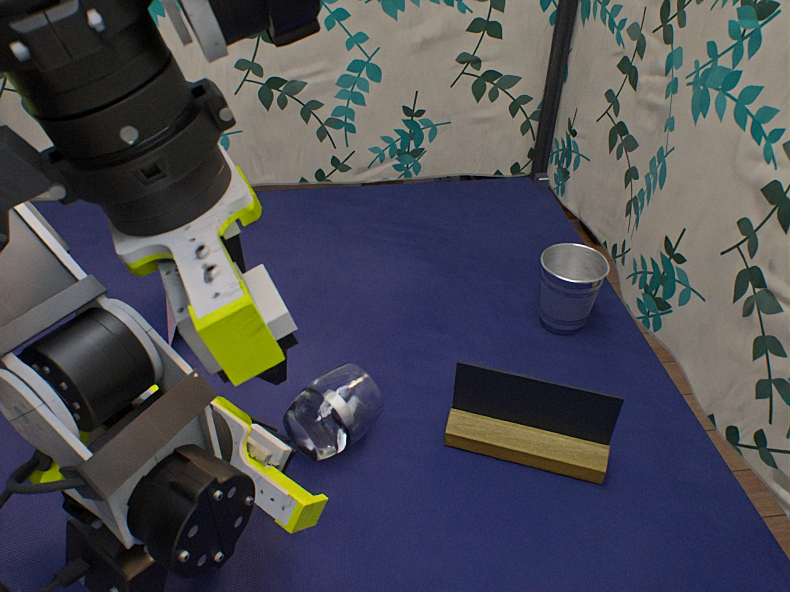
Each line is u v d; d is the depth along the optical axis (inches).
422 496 23.76
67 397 13.68
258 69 36.84
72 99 9.13
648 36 30.07
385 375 28.48
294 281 33.62
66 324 13.95
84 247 35.68
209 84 10.89
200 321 9.06
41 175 10.09
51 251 14.19
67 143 9.70
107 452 12.59
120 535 13.94
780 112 22.03
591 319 31.63
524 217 38.82
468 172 42.66
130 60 9.24
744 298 24.25
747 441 24.83
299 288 33.17
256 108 38.21
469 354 29.59
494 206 39.75
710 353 26.57
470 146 41.53
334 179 41.47
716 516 23.36
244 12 9.39
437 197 40.50
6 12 8.31
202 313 9.17
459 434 24.93
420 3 35.66
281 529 22.66
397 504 23.49
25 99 9.42
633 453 25.43
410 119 39.69
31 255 13.94
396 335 30.51
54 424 12.55
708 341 26.77
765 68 22.30
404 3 35.56
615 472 24.73
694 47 26.08
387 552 22.05
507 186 41.70
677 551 22.29
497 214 39.04
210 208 10.97
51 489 12.42
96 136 9.52
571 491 24.04
